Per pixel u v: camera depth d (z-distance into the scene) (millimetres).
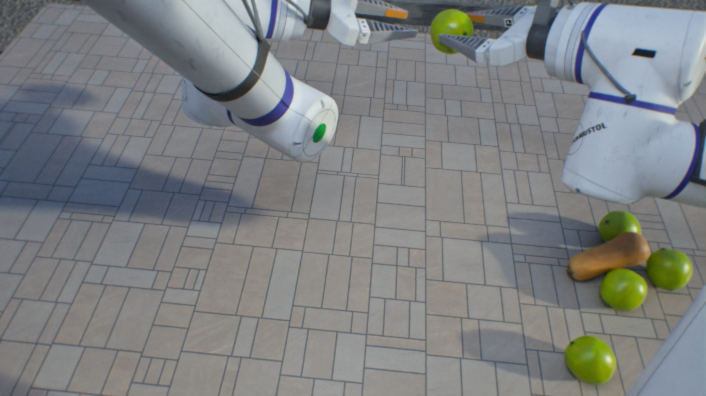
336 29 660
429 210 914
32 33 1218
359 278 820
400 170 974
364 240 868
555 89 1150
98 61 1157
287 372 719
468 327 772
